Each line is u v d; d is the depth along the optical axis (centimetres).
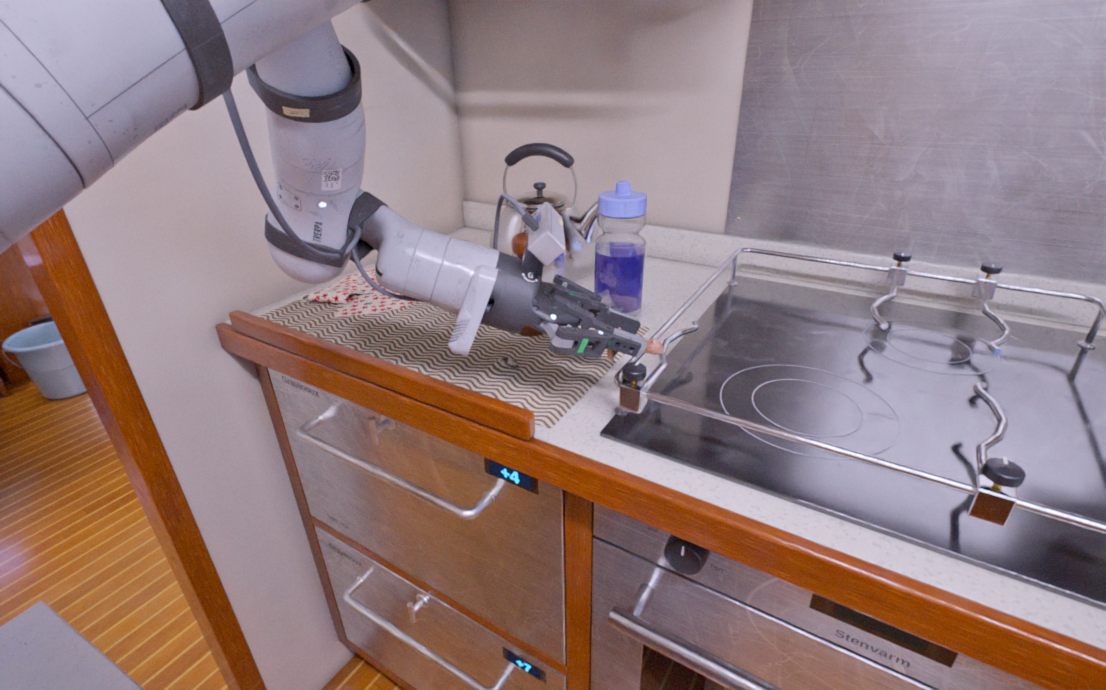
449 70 116.3
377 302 91.4
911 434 56.5
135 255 75.2
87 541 166.8
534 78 108.3
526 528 70.6
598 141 106.4
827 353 71.7
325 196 44.6
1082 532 44.8
